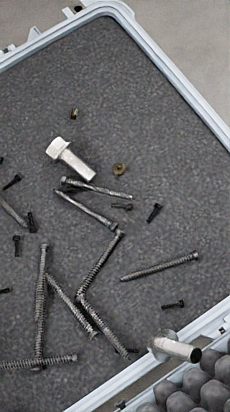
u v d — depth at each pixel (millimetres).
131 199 547
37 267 542
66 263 543
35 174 568
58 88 596
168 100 593
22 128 583
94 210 558
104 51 610
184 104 591
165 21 803
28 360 501
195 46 790
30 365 501
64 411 499
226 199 562
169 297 535
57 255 545
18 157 574
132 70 603
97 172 569
